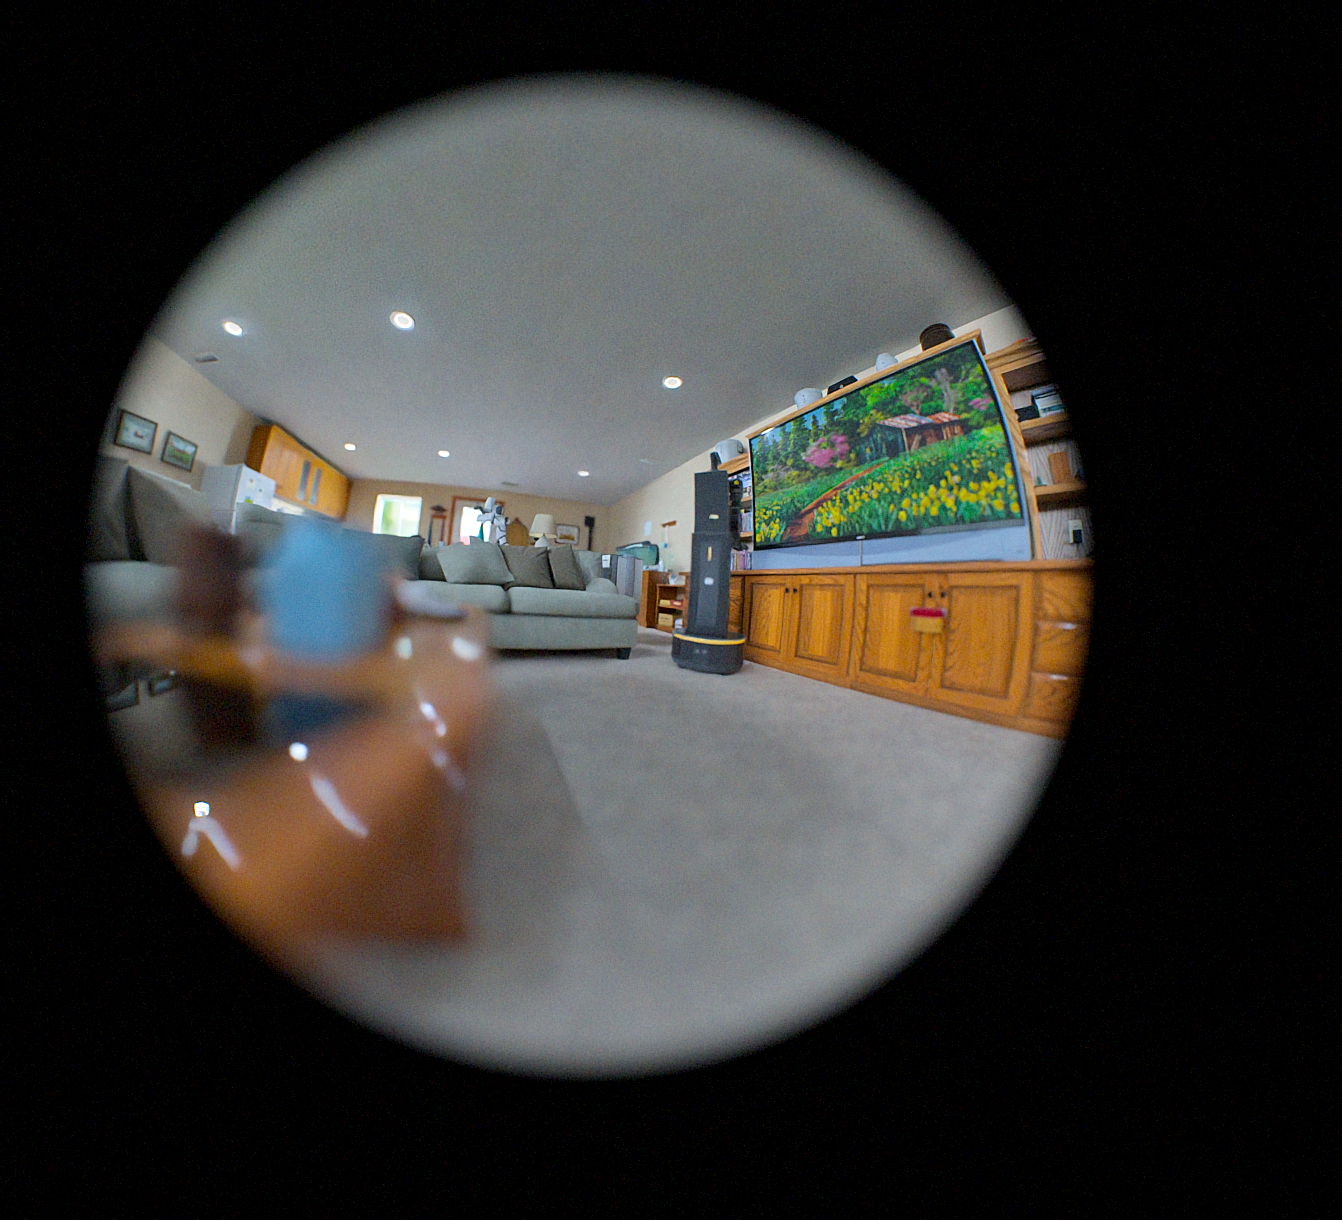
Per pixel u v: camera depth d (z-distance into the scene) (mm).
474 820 465
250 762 141
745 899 279
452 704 238
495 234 879
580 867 378
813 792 520
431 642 461
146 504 389
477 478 4774
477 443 3429
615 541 5811
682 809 538
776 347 1463
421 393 2268
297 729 173
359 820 91
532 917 267
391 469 4192
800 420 1583
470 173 541
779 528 1806
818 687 1312
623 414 2682
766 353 1546
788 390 1867
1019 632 451
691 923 253
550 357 1902
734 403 2227
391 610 533
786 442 1717
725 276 1041
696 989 149
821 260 751
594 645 1863
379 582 404
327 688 221
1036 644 379
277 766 152
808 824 418
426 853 195
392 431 2942
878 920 155
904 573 998
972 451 626
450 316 1416
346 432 2799
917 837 266
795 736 827
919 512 914
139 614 219
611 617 1903
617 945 226
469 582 1942
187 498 586
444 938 186
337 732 191
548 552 2542
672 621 3298
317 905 57
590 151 486
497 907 276
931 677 798
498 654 1880
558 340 1716
